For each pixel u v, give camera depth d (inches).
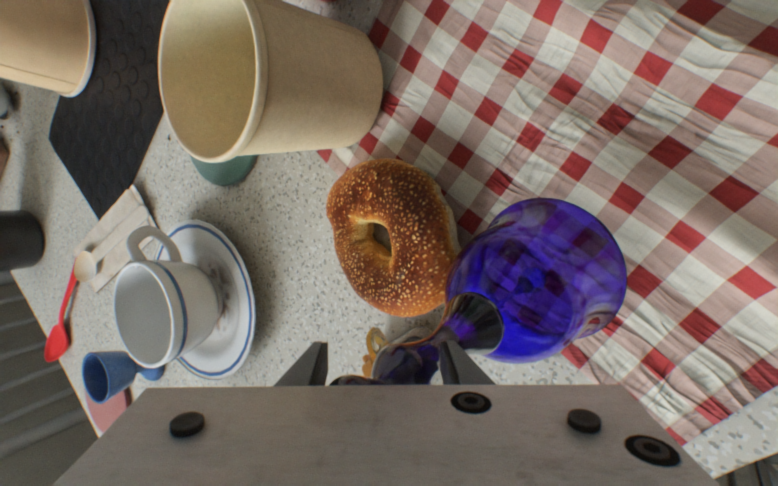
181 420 3.67
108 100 19.52
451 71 11.47
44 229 23.99
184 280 14.92
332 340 14.51
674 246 9.37
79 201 21.91
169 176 18.10
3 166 25.26
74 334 23.38
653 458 3.38
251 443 3.51
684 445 9.71
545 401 4.09
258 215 15.73
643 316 9.79
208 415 3.86
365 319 13.75
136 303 16.45
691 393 9.45
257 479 3.15
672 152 9.24
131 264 15.09
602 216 10.07
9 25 17.71
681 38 8.64
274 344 15.90
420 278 11.11
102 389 18.70
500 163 11.14
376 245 12.73
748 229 8.55
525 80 10.60
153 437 3.58
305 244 14.74
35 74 19.00
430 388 4.27
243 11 11.65
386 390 4.24
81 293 22.64
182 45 11.57
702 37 8.48
